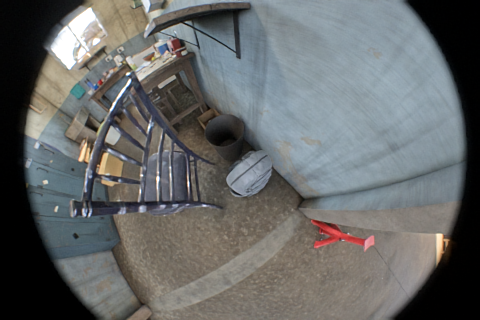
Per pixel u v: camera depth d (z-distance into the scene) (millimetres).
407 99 68
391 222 133
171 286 493
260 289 538
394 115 112
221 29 316
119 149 1141
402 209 98
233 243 744
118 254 525
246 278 597
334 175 425
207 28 350
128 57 548
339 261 564
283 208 853
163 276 535
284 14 149
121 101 145
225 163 1025
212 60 557
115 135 1155
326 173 468
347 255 573
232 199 897
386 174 187
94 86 629
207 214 845
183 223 803
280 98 421
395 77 71
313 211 620
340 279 459
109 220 627
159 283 483
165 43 645
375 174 228
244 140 1114
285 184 934
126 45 768
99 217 511
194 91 949
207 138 781
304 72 260
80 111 614
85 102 703
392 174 165
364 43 83
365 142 224
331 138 338
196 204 497
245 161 529
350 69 150
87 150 744
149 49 931
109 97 1128
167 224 787
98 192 667
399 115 100
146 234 716
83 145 709
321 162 458
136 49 971
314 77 247
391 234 505
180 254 673
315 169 526
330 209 438
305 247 691
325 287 455
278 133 605
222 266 649
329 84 225
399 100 87
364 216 241
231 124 916
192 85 882
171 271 578
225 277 600
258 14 186
